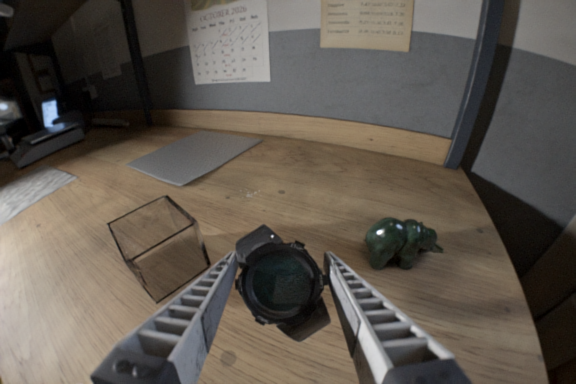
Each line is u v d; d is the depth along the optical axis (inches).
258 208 13.66
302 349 6.63
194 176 17.81
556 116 10.18
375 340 2.25
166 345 2.45
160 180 17.64
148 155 22.56
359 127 19.92
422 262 9.09
